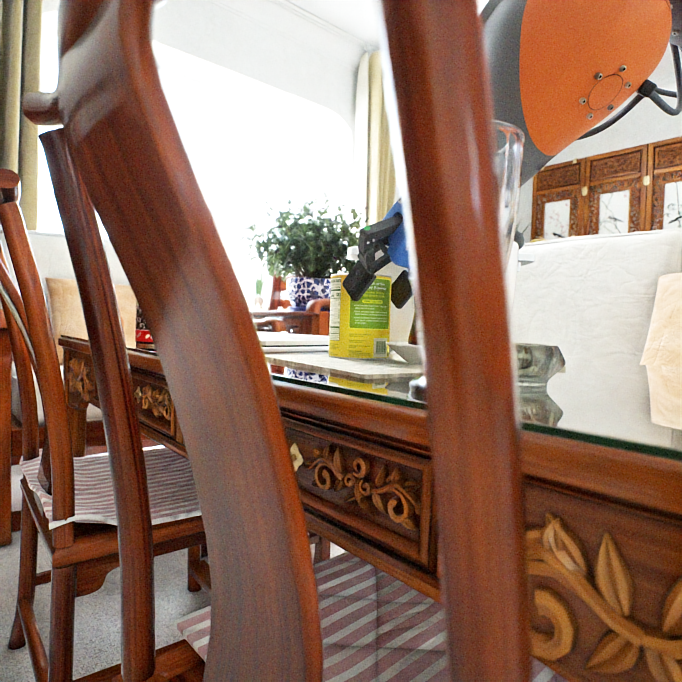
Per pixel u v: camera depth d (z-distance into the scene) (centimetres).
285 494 22.7
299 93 329.9
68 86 22.5
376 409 32.7
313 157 597.4
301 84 330.6
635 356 140.3
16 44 203.9
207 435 26.6
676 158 371.9
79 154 23.7
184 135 522.3
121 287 181.8
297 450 43.0
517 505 13.0
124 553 37.8
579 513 23.9
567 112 42.1
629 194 397.4
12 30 204.4
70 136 23.7
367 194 352.5
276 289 428.3
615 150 405.4
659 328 124.5
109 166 21.9
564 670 24.1
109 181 22.5
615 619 22.1
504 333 12.3
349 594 50.4
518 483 12.9
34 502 75.1
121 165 21.0
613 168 407.1
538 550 24.9
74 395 105.3
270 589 25.6
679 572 20.6
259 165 606.7
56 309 165.4
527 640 13.7
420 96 11.2
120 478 37.1
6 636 88.8
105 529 66.6
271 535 24.2
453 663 14.1
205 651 40.6
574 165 432.9
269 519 24.0
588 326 150.5
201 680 39.2
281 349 72.9
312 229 192.9
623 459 21.2
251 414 22.1
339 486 37.9
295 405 39.9
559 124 42.9
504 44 42.4
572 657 24.1
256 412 21.8
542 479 24.3
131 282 26.5
